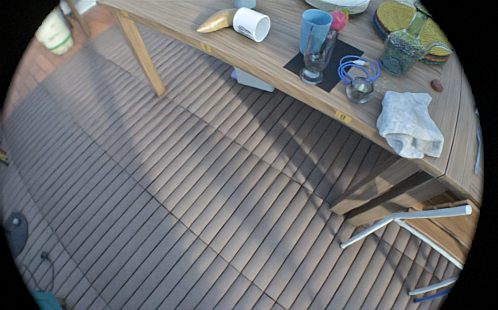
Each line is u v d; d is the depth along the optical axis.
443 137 0.504
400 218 0.705
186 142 1.414
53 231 1.210
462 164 0.470
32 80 1.839
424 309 0.927
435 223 0.697
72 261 1.130
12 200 1.307
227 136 1.423
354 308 0.975
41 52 2.044
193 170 1.328
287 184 1.260
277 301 1.015
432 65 0.616
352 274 1.042
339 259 1.077
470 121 0.522
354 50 0.646
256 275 1.078
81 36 2.056
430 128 0.469
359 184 0.886
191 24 0.742
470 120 0.523
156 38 1.904
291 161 1.319
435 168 0.474
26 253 1.150
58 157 1.431
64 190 1.317
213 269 1.093
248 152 1.360
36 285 1.060
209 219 1.200
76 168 1.380
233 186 1.272
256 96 1.542
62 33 1.793
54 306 0.883
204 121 1.487
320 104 0.583
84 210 1.256
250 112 1.486
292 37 0.682
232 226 1.178
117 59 1.819
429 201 0.731
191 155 1.373
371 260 1.062
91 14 2.253
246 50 0.664
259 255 1.109
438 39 0.606
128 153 1.404
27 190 1.333
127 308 1.025
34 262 1.126
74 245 1.169
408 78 0.592
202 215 1.211
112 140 1.455
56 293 1.052
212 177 1.302
